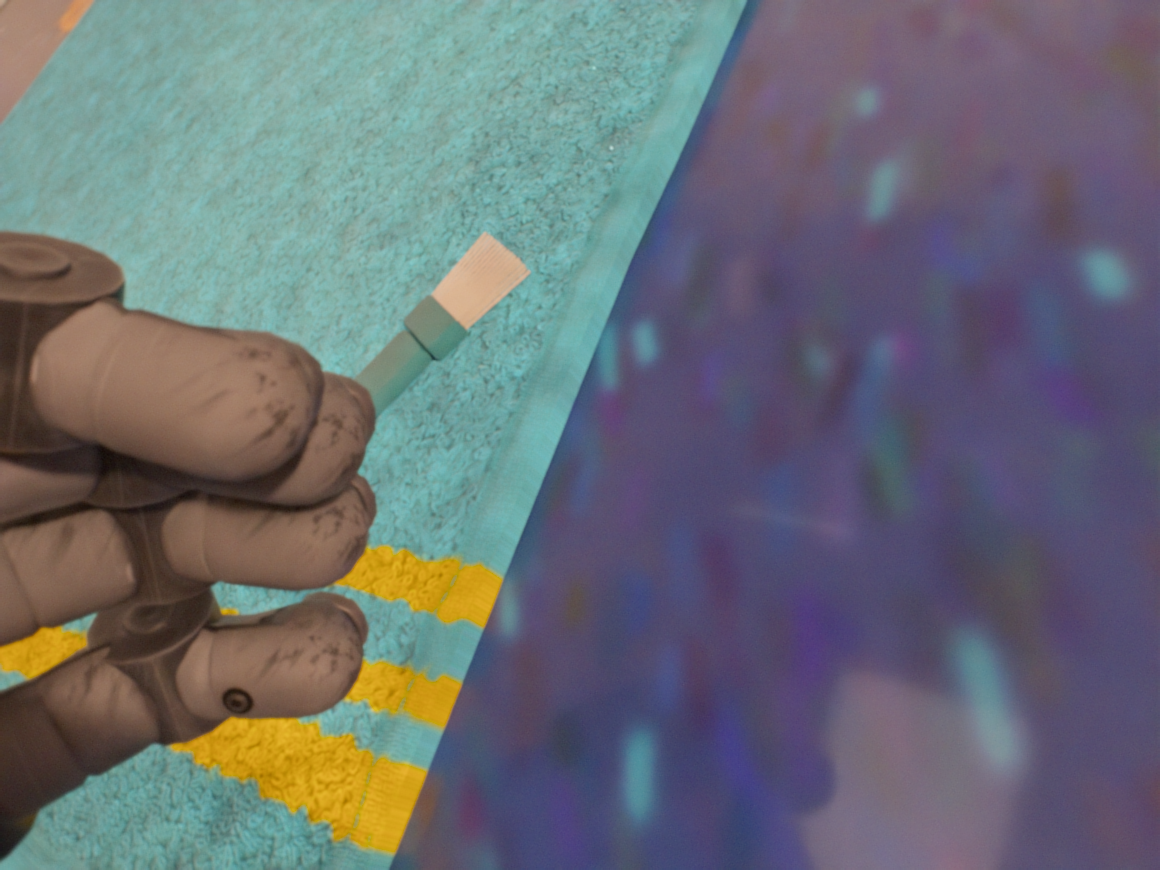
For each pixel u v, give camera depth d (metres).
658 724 0.116
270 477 0.082
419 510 0.152
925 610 0.106
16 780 0.093
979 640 0.101
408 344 0.168
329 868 0.126
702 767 0.110
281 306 0.210
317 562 0.096
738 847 0.103
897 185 0.139
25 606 0.090
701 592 0.122
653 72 0.180
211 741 0.150
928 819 0.095
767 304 0.141
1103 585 0.097
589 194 0.171
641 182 0.165
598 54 0.194
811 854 0.099
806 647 0.111
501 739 0.127
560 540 0.139
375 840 0.124
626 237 0.160
